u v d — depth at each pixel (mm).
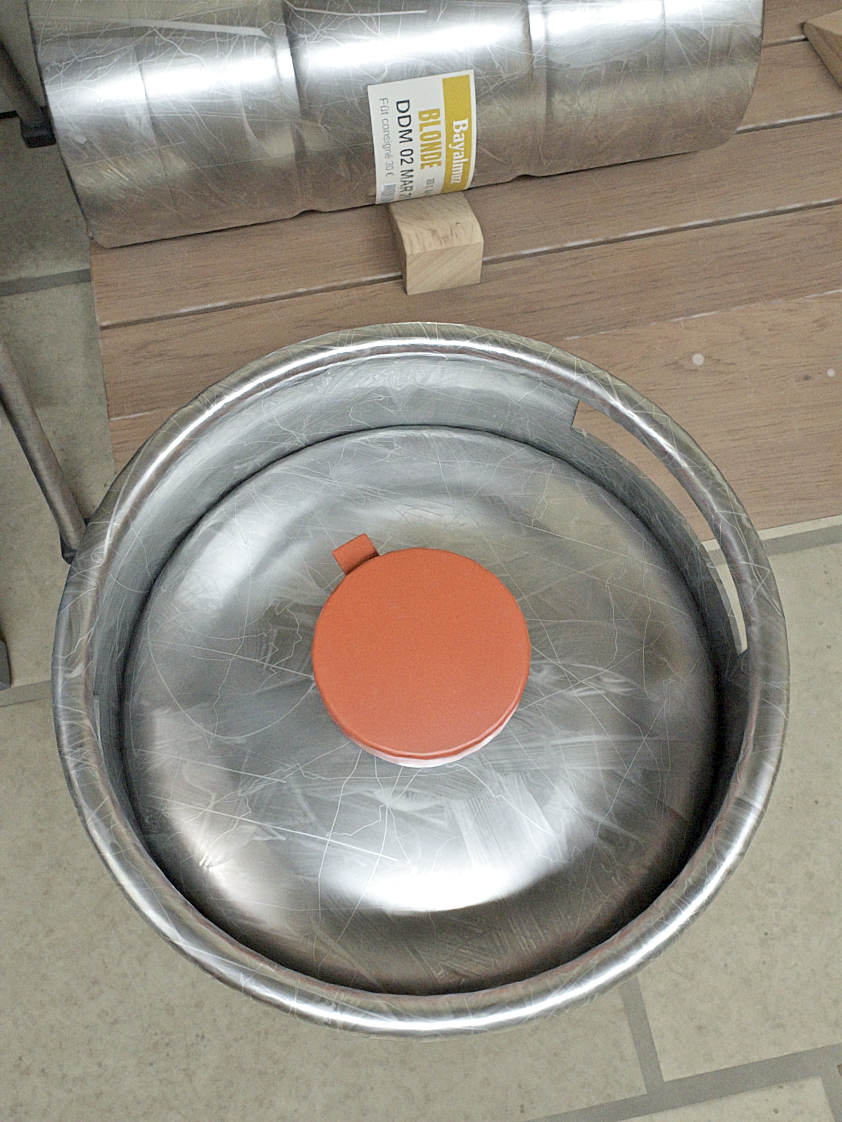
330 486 417
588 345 983
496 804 369
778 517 968
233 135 849
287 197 912
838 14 1096
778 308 997
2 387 821
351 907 364
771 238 1022
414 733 343
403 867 364
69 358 1027
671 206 1034
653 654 395
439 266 967
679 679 394
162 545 419
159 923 311
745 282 1005
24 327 1038
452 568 362
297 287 1001
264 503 417
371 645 353
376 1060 820
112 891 862
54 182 1097
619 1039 826
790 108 1075
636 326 989
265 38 824
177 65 819
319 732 376
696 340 989
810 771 897
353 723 344
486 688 348
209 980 839
